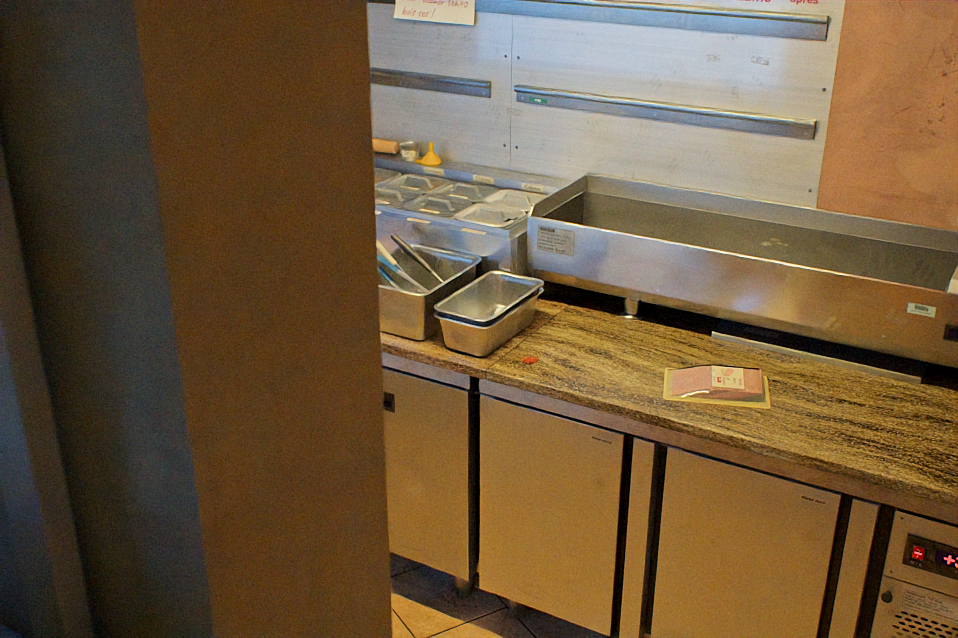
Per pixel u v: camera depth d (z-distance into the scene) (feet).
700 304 9.184
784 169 9.690
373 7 11.322
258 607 1.829
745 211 9.948
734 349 9.195
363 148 1.806
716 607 8.619
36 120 1.499
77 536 1.848
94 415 1.689
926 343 8.288
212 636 1.745
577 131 10.620
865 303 8.421
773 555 8.163
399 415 9.662
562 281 9.924
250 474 1.730
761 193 9.882
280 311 1.706
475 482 9.659
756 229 9.867
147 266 1.491
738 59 9.542
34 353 1.630
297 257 1.714
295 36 1.596
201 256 1.523
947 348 8.219
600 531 8.951
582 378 8.705
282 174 1.638
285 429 1.786
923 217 9.224
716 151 9.957
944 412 8.177
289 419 1.790
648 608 9.225
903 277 9.335
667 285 9.262
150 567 1.766
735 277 8.908
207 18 1.435
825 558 7.939
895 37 8.818
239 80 1.513
